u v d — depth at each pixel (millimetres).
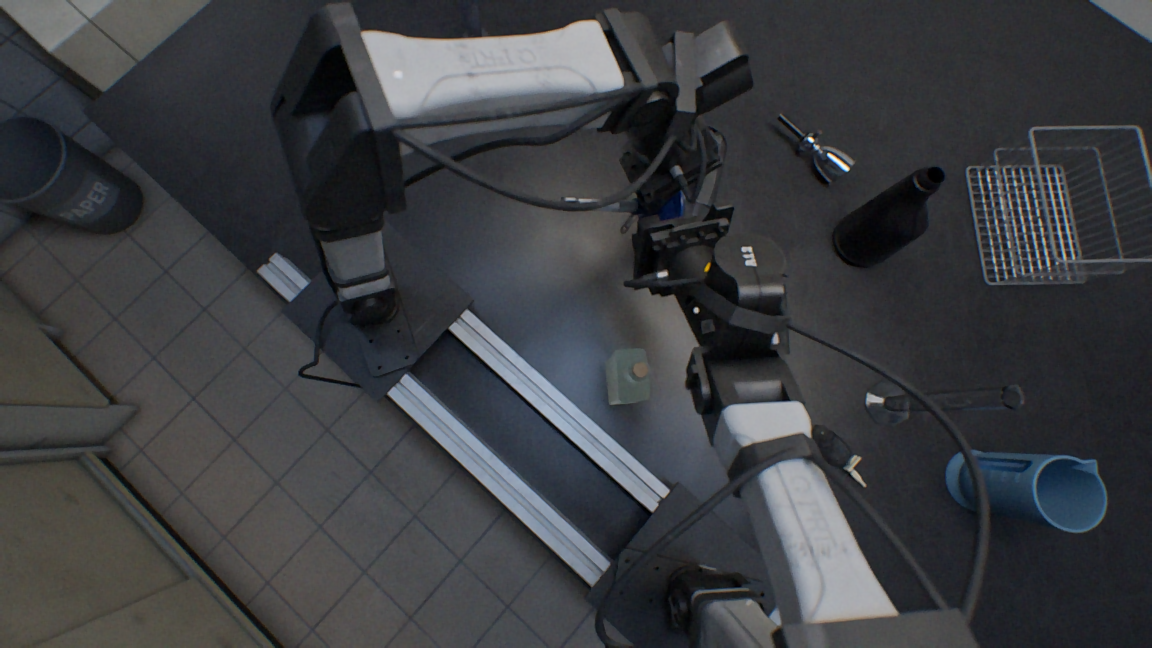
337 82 348
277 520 1534
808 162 845
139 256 1676
